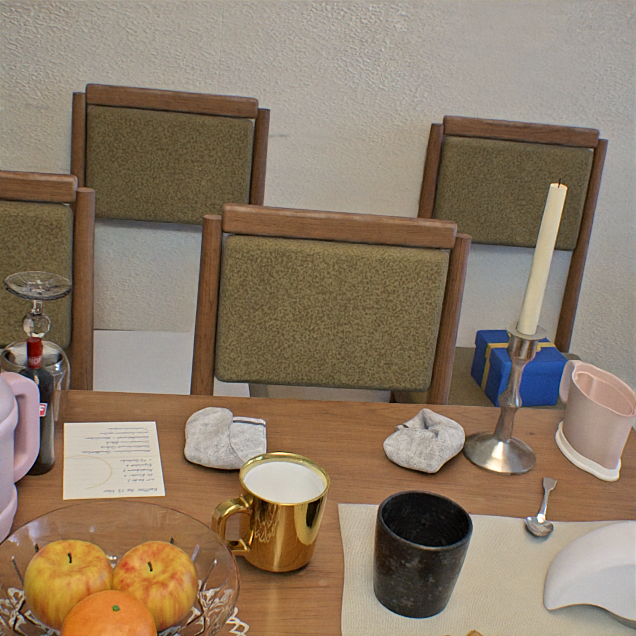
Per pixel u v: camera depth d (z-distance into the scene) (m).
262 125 1.950
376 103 2.032
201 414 1.196
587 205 2.099
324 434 1.214
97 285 2.135
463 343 2.310
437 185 2.051
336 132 2.049
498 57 2.021
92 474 1.083
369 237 1.384
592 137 2.049
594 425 1.186
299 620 0.919
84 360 1.467
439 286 1.412
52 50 1.909
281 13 1.930
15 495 0.971
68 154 2.002
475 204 2.060
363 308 1.409
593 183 2.083
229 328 1.396
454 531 0.962
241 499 0.945
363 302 1.406
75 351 1.462
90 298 1.440
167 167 1.947
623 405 1.223
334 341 1.421
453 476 1.164
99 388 1.770
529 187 2.061
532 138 2.035
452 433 1.172
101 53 1.923
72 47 1.911
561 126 2.040
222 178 1.969
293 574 0.976
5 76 1.920
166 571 0.837
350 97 2.020
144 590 0.818
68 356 1.906
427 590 0.917
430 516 0.977
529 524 1.088
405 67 2.007
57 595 0.802
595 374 1.261
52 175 1.376
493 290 2.257
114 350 1.905
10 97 1.939
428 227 1.389
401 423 1.259
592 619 0.968
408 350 1.440
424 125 2.065
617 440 1.172
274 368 1.425
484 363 1.971
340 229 1.375
